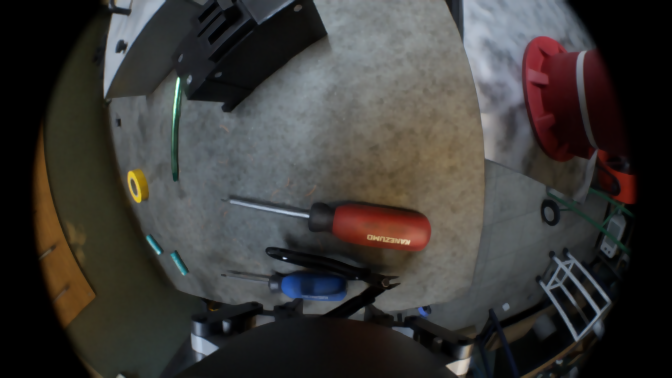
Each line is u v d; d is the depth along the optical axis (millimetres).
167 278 323
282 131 151
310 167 158
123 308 200
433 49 105
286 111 144
